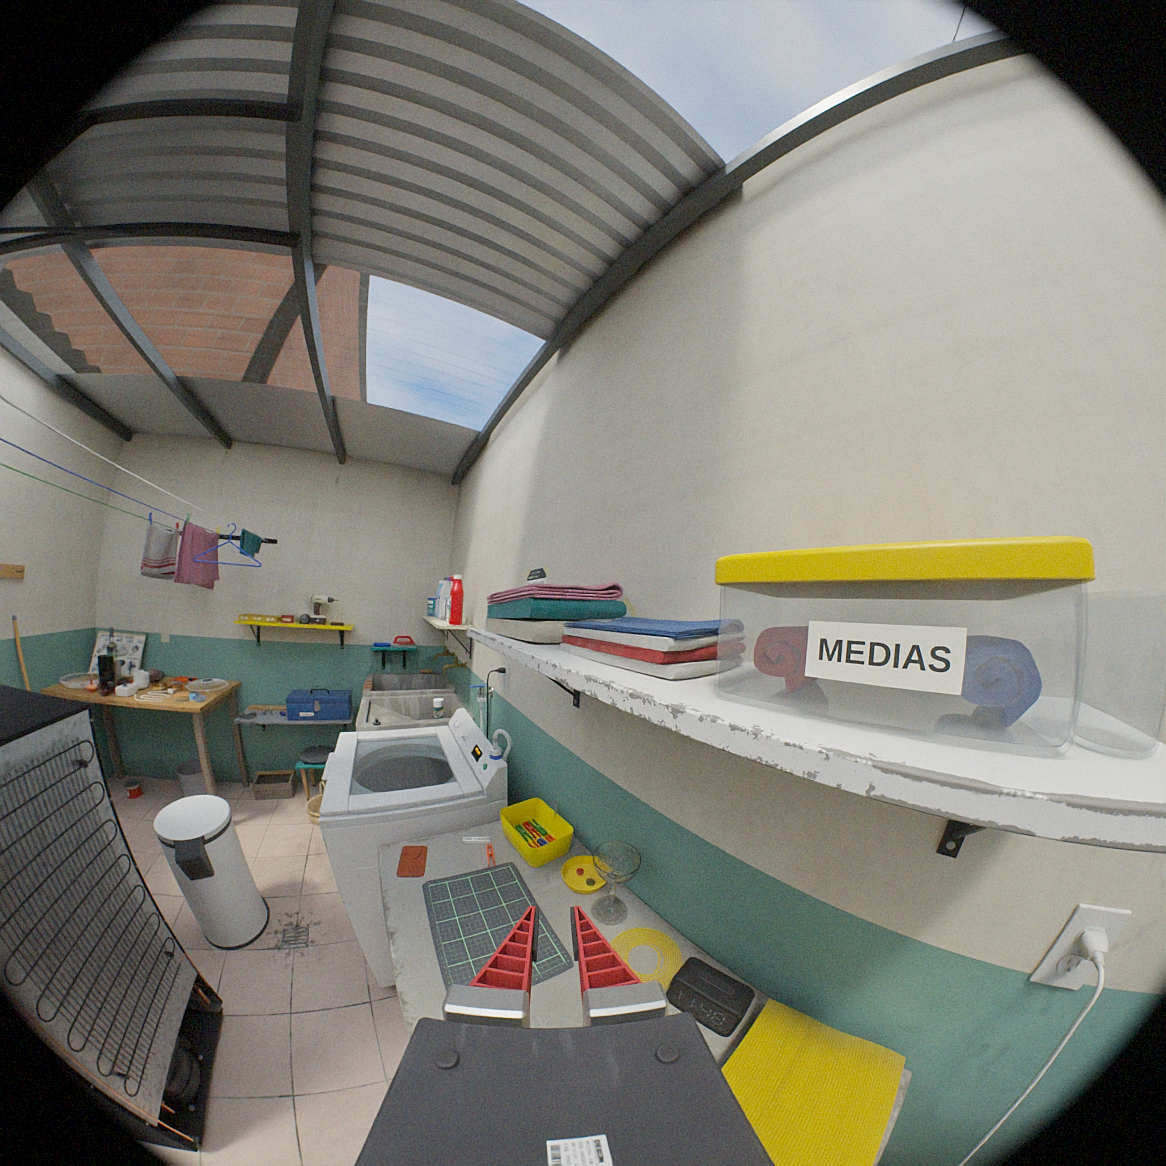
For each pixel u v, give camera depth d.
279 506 1.544
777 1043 0.131
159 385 0.592
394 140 0.207
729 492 0.436
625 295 0.673
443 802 0.728
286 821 1.164
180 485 1.073
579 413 0.827
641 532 0.594
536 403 1.117
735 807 0.377
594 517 0.729
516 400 1.342
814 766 0.118
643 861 0.503
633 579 0.605
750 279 0.368
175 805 0.474
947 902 0.125
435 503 2.231
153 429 0.837
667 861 0.457
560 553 0.851
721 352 0.436
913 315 0.185
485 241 0.536
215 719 1.239
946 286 0.137
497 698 1.209
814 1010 0.171
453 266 0.603
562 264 0.634
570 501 0.828
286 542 1.591
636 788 0.546
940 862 0.150
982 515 0.169
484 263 0.608
